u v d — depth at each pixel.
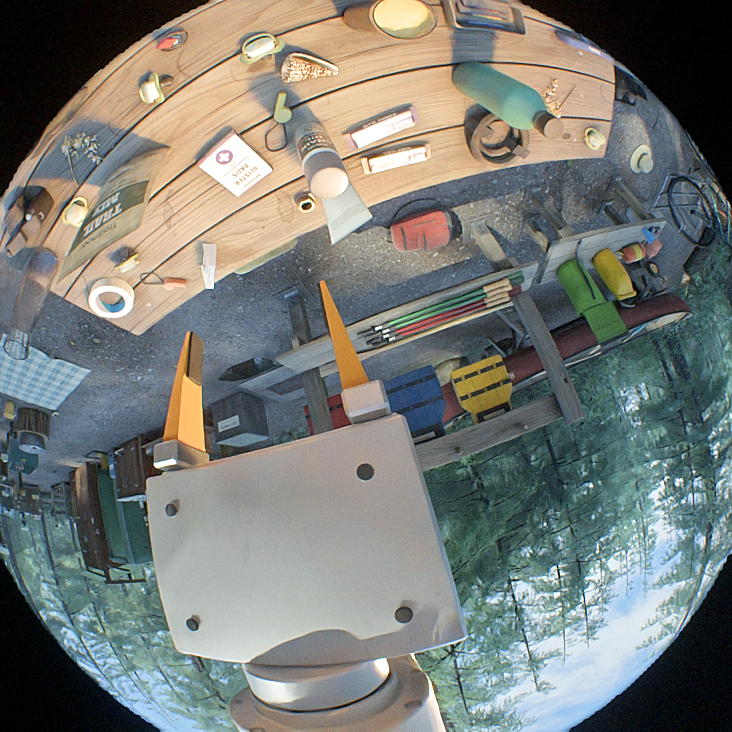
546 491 6.293
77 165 0.199
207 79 0.204
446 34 0.197
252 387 3.064
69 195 0.234
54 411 1.994
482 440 1.453
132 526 3.610
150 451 3.339
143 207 0.223
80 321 1.299
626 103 0.578
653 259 2.555
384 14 0.115
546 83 0.262
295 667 0.070
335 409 1.757
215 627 0.079
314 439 0.110
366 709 0.056
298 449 0.108
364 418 0.119
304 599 0.083
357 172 0.445
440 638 0.071
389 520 0.093
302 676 0.063
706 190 0.945
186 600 0.085
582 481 6.122
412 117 0.342
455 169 0.473
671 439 6.087
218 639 0.076
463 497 7.282
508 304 1.683
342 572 0.087
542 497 6.218
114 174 0.242
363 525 0.093
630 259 1.359
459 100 0.324
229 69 0.203
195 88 0.209
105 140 0.200
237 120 0.289
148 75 0.144
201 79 0.200
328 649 0.074
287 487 0.102
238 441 3.025
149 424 3.180
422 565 0.084
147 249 0.432
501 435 1.432
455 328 3.151
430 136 0.394
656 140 0.765
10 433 1.593
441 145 0.415
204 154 0.318
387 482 0.098
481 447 1.445
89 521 3.531
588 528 5.406
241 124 0.298
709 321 4.248
